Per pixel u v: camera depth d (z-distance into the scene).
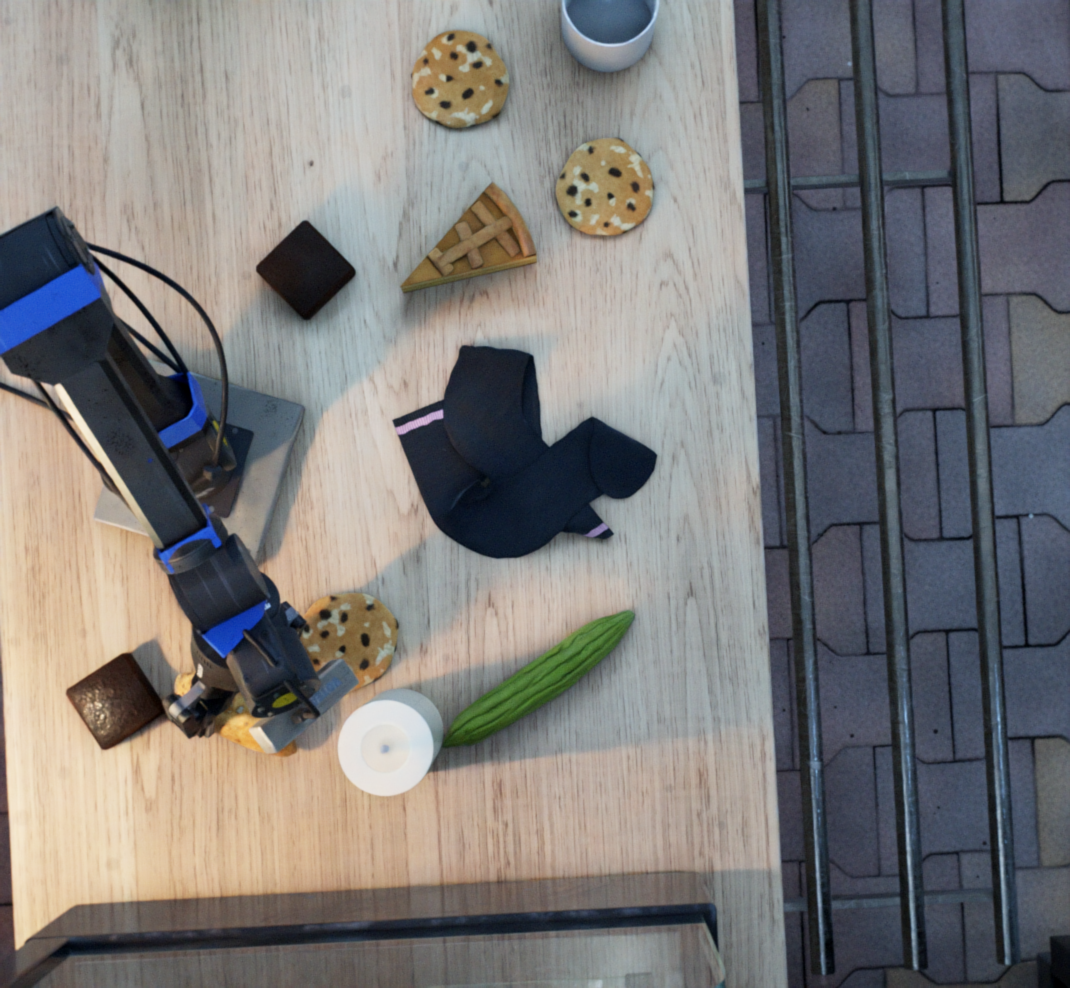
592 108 1.970
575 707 1.954
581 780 1.953
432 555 1.958
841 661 2.854
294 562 1.958
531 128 1.969
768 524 2.859
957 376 2.864
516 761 1.953
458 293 1.965
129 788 1.953
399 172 1.968
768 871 1.950
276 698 1.709
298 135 1.969
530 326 1.964
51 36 1.972
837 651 2.854
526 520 1.951
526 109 1.970
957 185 2.091
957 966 2.842
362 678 1.945
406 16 1.972
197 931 1.753
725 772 1.953
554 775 1.953
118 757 1.954
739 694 1.955
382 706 1.786
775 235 2.090
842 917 2.844
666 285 1.965
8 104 1.970
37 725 1.955
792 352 2.084
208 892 1.950
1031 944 2.843
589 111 1.970
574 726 1.954
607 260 1.966
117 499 1.942
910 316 2.866
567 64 1.971
